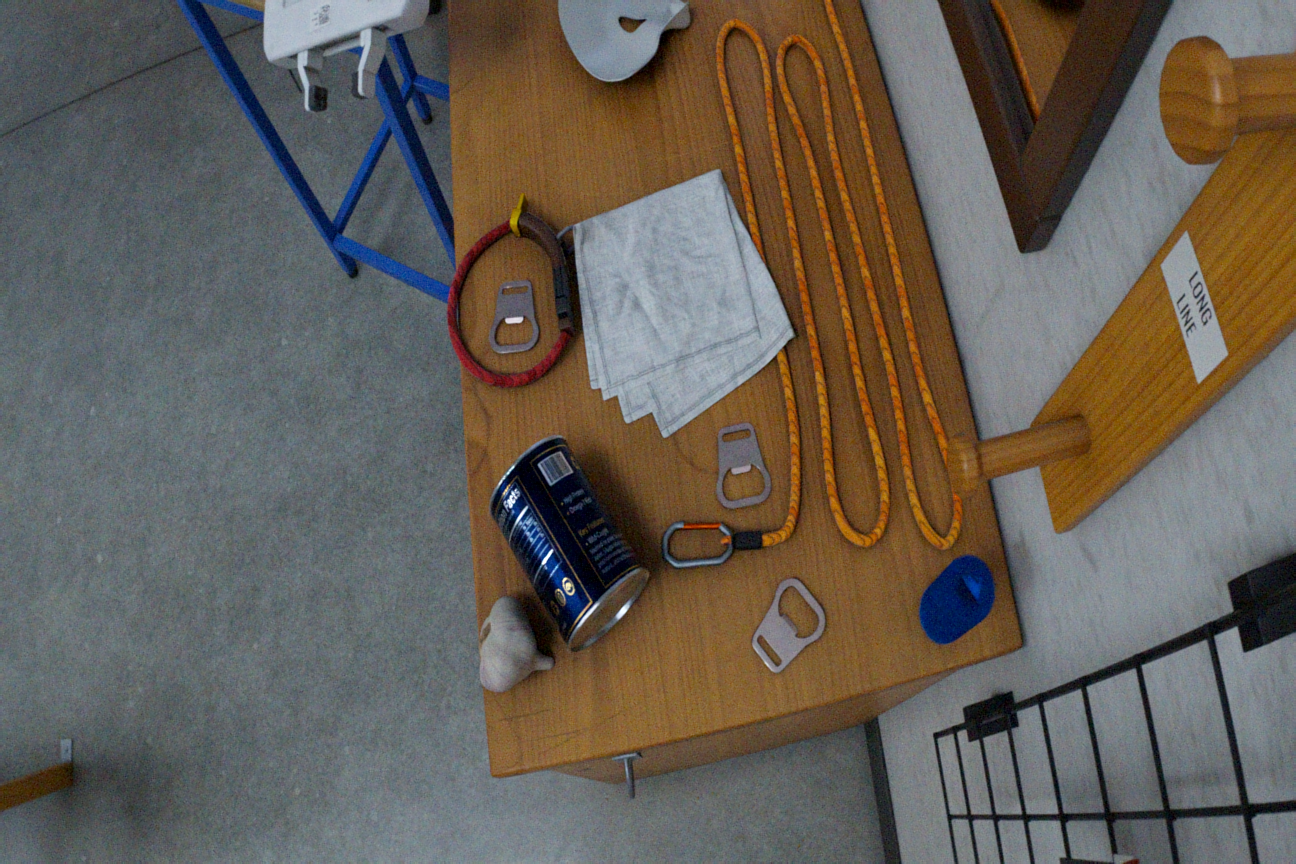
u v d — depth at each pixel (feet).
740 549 2.330
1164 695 1.525
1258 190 1.018
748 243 2.613
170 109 6.430
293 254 5.873
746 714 2.233
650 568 2.367
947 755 3.151
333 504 5.285
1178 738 1.478
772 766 4.657
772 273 2.610
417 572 5.120
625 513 2.418
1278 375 1.094
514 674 2.143
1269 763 1.180
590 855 4.575
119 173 6.282
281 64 2.477
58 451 5.555
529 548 2.155
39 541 5.350
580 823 4.631
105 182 6.271
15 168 6.456
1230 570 1.270
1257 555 1.190
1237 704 1.271
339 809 4.716
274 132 4.490
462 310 2.644
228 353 5.674
